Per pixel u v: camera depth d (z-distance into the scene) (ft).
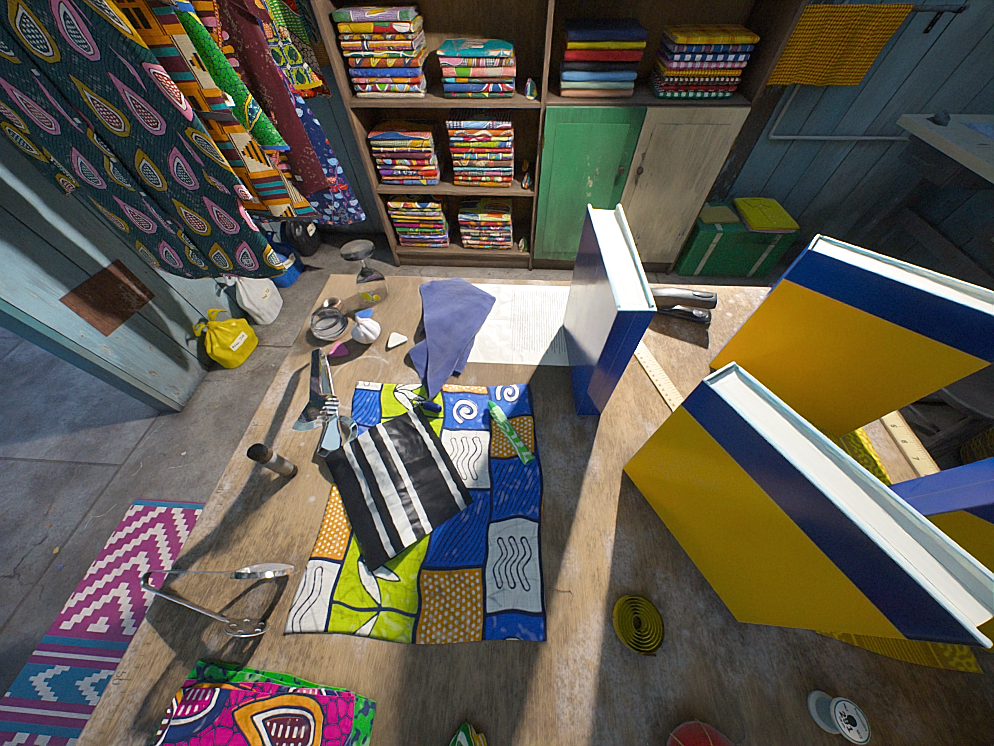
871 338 1.316
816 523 0.804
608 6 4.454
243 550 1.407
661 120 4.480
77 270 3.745
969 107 5.097
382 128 5.232
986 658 1.173
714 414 0.956
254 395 5.142
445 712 1.116
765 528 0.951
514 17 4.594
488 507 1.490
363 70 4.426
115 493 4.309
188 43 2.585
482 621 1.253
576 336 1.730
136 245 3.701
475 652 1.204
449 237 6.683
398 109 5.563
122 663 1.201
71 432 4.822
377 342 2.063
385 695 1.142
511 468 1.590
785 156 5.797
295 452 1.655
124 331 4.219
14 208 3.261
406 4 4.255
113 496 4.287
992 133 4.429
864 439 1.645
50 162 3.004
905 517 0.742
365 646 1.218
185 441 4.715
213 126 2.999
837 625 0.864
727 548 1.134
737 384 0.943
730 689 1.138
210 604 1.299
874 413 1.472
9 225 3.232
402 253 6.611
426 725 1.099
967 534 0.900
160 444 4.694
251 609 1.288
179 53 2.618
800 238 7.021
